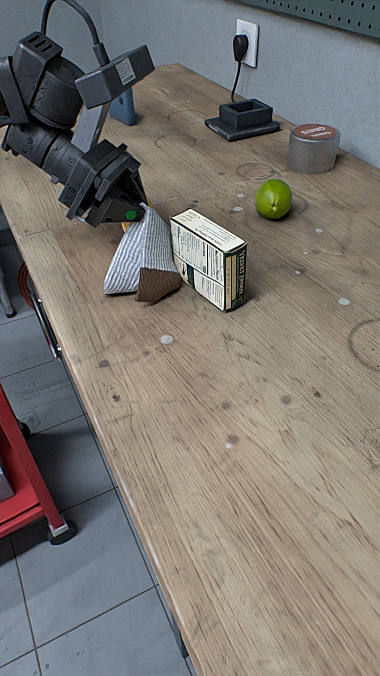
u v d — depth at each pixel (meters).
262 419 0.462
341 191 0.806
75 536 1.272
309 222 0.733
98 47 0.438
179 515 0.392
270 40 1.032
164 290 0.590
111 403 0.480
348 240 0.693
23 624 1.121
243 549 0.371
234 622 0.334
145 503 0.400
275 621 0.334
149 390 0.492
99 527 1.289
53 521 1.167
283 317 0.571
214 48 1.242
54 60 0.485
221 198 0.797
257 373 0.506
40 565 1.219
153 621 1.120
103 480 1.393
